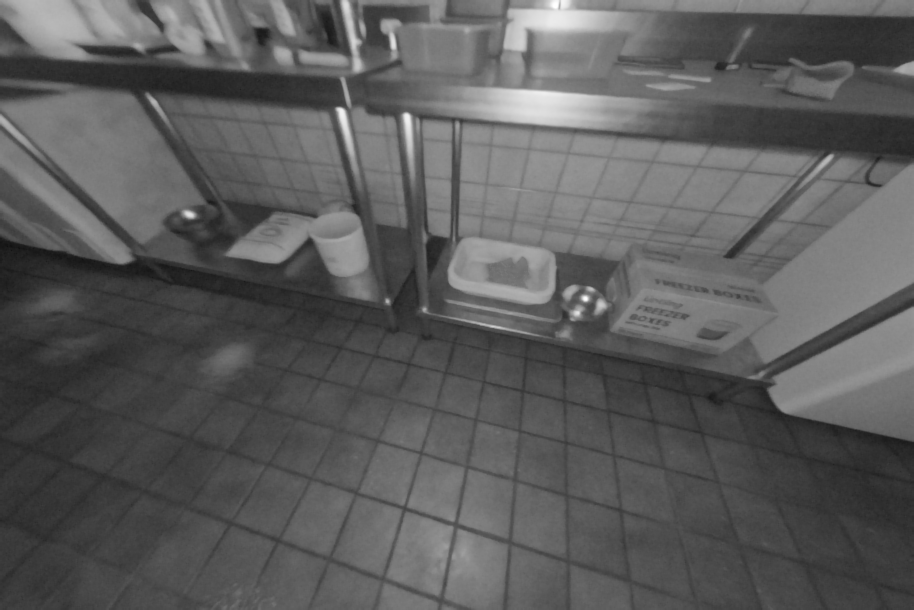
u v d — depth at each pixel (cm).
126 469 84.9
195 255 124.4
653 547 74.5
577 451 90.3
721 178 97.0
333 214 113.0
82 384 103.4
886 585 70.2
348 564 71.3
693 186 100.8
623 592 68.6
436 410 98.8
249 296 135.5
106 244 125.2
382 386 104.7
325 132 119.6
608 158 100.9
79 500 79.5
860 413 86.2
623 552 73.7
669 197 105.4
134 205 131.5
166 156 139.4
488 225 133.6
